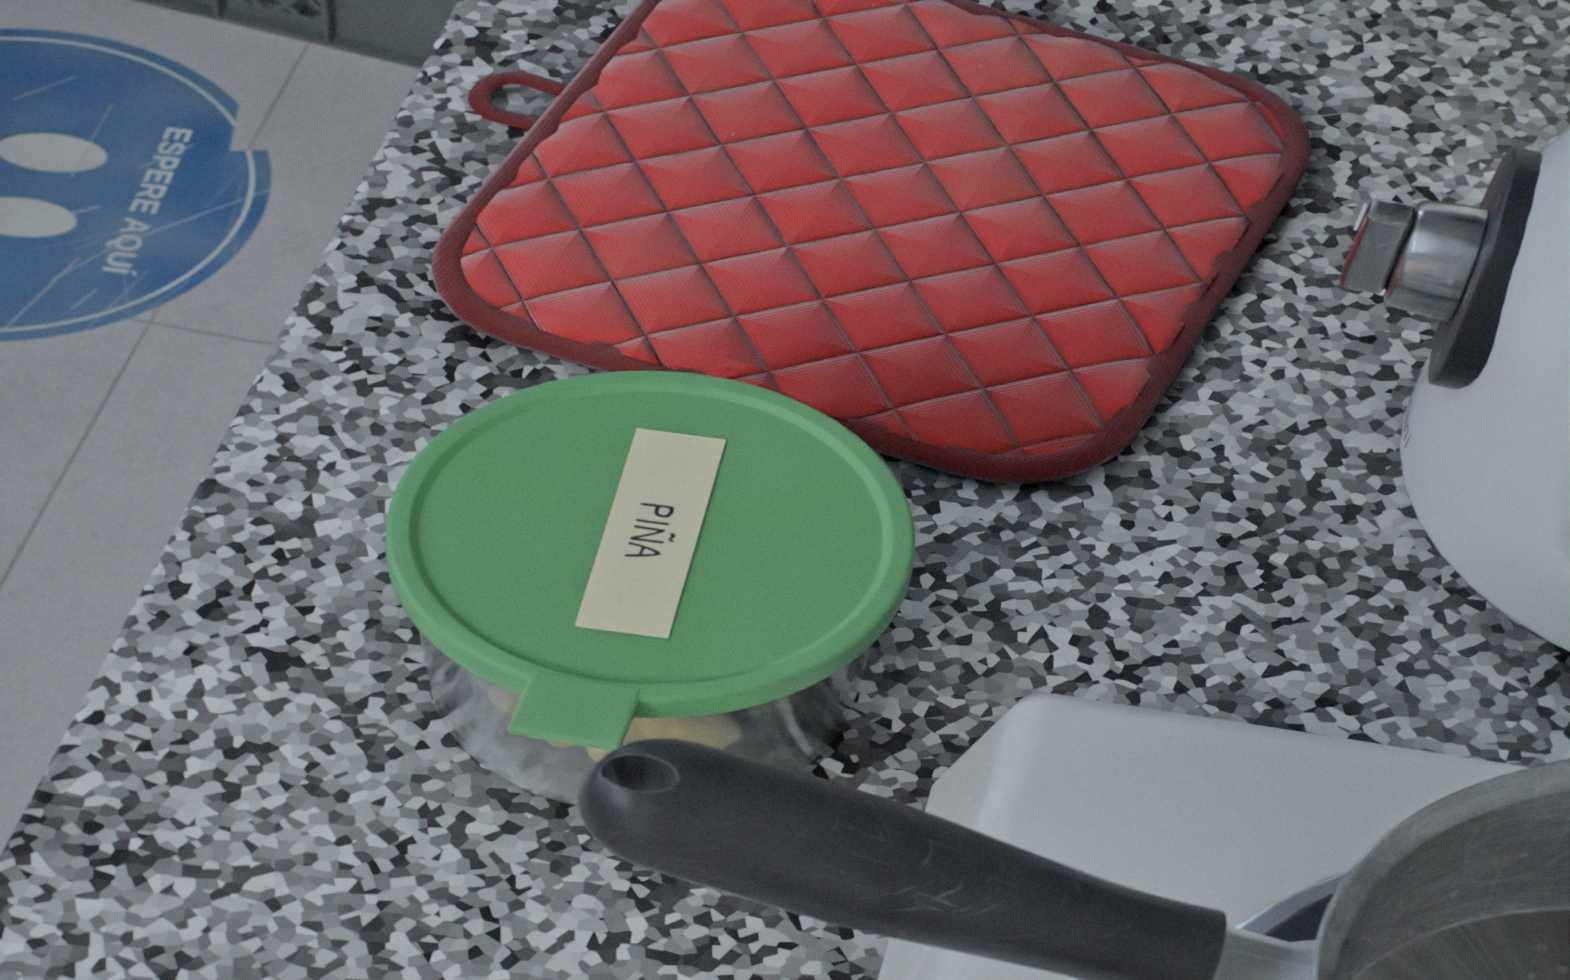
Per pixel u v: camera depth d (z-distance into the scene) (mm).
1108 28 1129
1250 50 1127
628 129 1070
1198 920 757
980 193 1064
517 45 1106
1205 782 869
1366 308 1060
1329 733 961
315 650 955
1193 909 760
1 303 2193
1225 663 973
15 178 2260
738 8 1107
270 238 2243
